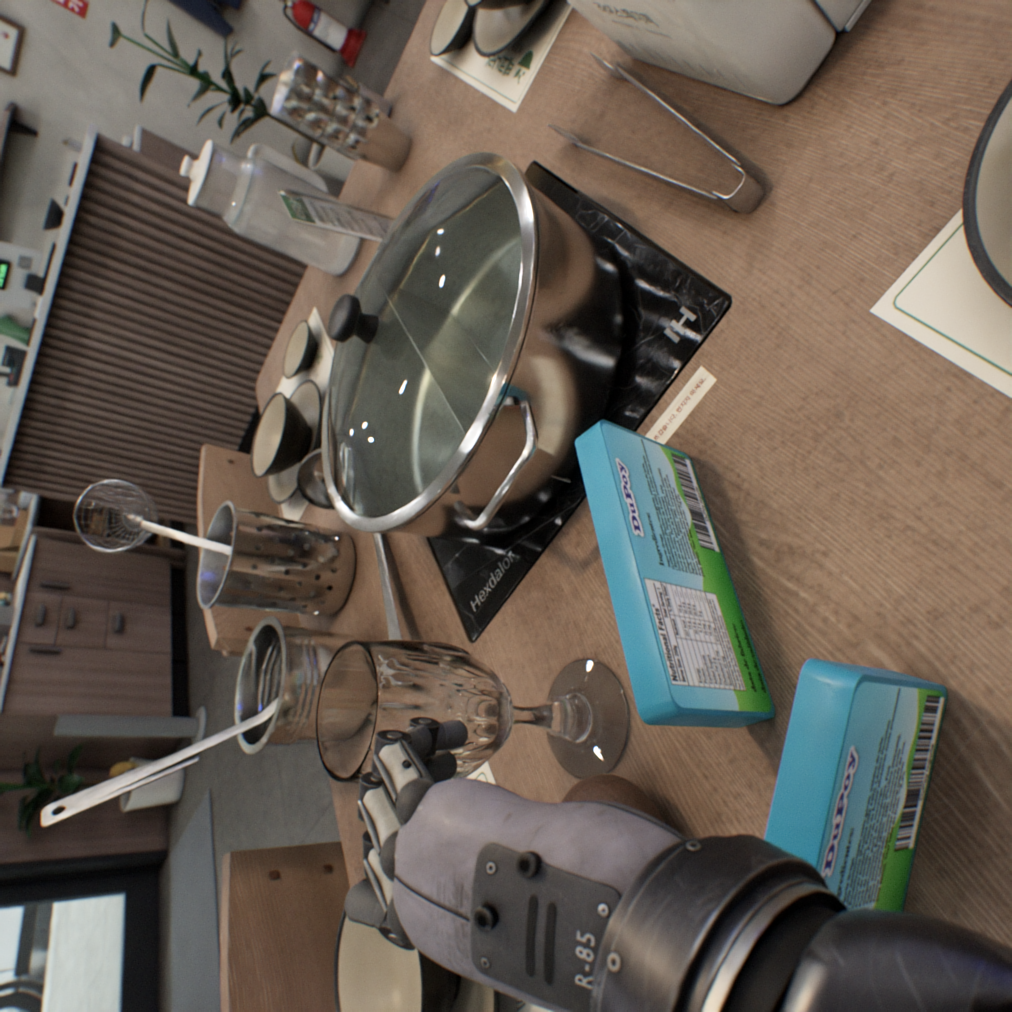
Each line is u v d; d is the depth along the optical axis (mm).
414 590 596
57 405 3156
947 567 272
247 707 603
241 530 629
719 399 379
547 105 597
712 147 403
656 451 363
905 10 340
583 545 440
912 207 315
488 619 503
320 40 3814
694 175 433
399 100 904
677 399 403
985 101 300
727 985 124
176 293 3027
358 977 461
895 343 308
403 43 3181
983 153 273
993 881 240
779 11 343
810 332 343
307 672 549
